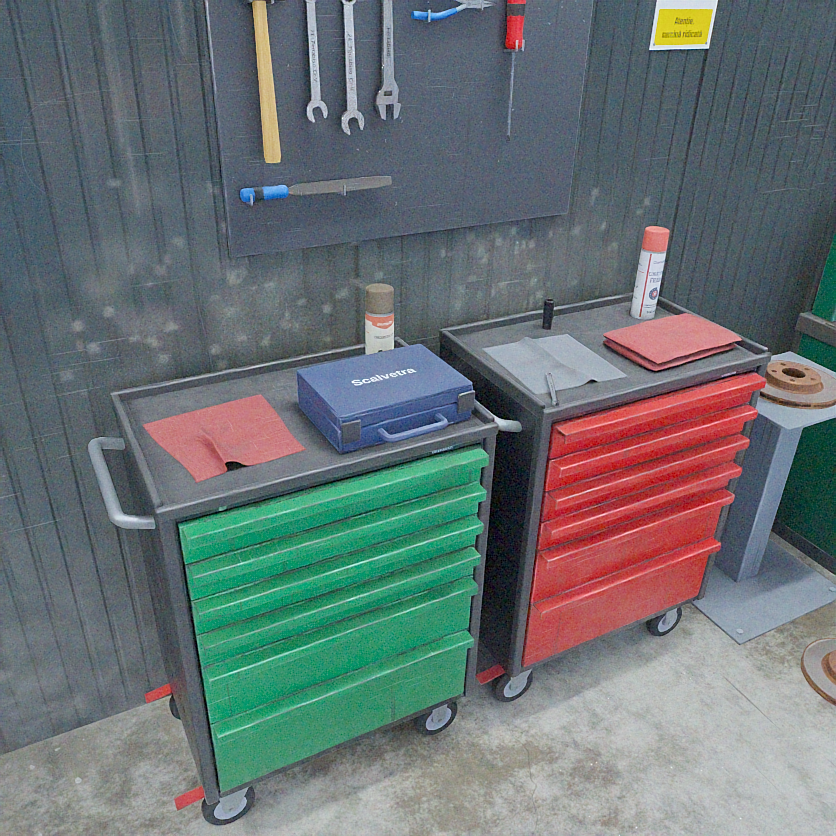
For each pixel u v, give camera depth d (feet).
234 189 5.353
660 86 6.671
